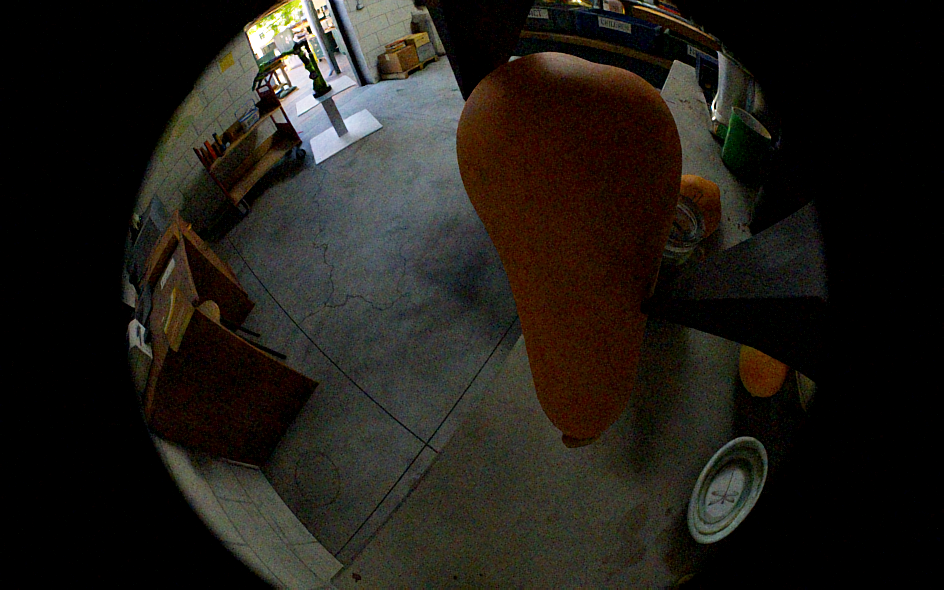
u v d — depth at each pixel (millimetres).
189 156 1604
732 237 267
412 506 204
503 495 200
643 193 59
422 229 1582
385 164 1960
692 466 177
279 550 622
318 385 1251
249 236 1934
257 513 740
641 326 77
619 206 60
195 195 1880
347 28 2265
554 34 815
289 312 1483
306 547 776
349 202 1825
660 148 55
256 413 977
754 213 255
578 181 58
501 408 234
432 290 1389
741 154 278
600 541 166
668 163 58
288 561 595
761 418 173
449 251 1480
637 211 60
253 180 2030
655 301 66
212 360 740
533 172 61
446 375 1188
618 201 59
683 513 158
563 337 76
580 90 53
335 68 3680
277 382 1036
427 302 1363
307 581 548
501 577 164
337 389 1229
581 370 77
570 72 53
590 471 198
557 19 779
